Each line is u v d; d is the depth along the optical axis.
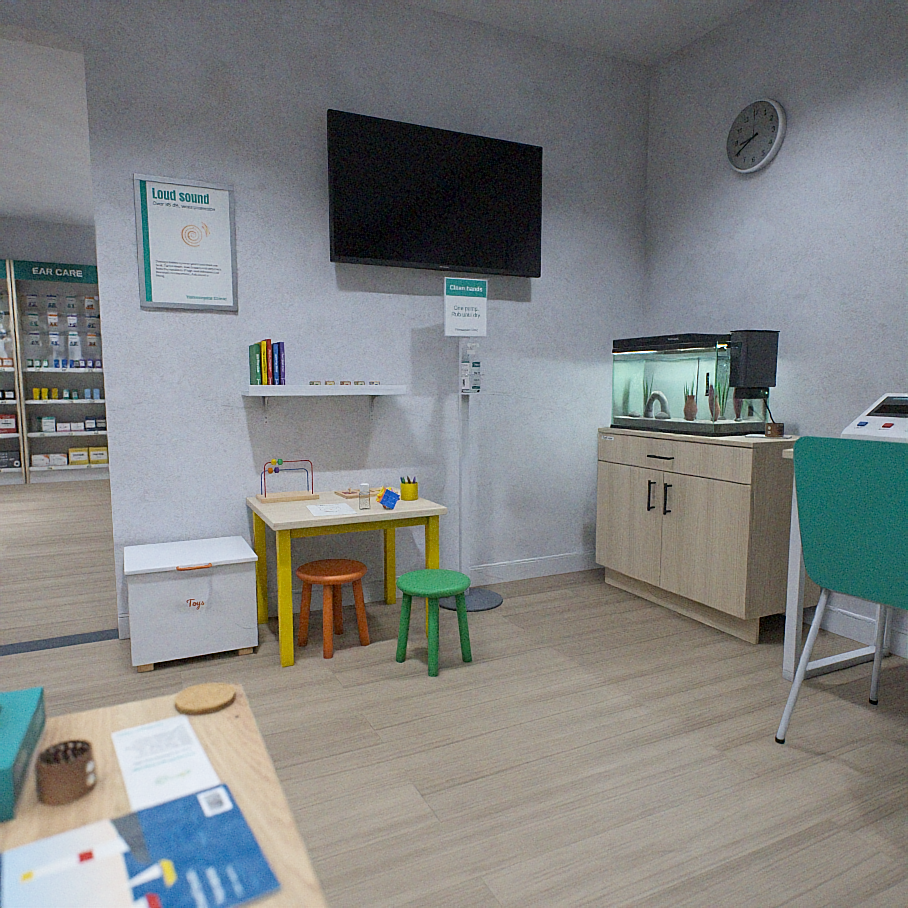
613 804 1.538
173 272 2.482
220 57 2.488
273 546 2.754
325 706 2.002
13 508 5.151
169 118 2.435
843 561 1.655
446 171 2.817
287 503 2.534
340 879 1.308
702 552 2.597
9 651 2.418
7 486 6.236
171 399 2.531
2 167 4.892
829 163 2.525
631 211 3.363
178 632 2.263
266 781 0.857
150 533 2.547
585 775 1.651
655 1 2.759
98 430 6.733
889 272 2.350
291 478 2.758
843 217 2.487
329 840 1.419
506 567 3.237
